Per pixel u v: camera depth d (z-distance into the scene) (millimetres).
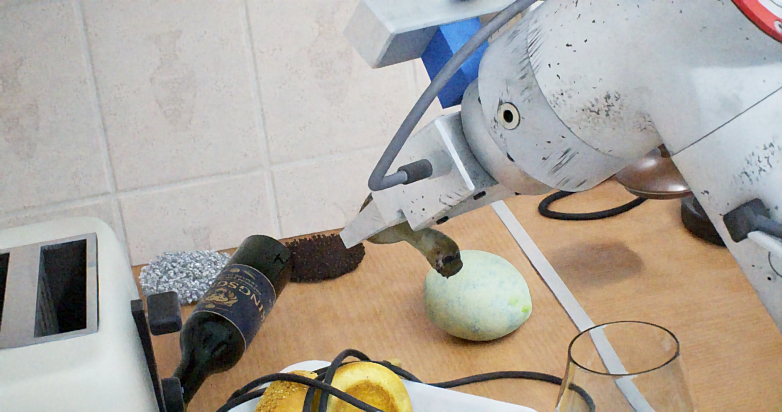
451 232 1375
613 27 549
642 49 543
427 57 659
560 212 1370
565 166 600
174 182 1364
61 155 1334
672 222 1334
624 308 1187
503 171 626
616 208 1363
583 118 576
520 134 598
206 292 1185
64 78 1308
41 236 984
